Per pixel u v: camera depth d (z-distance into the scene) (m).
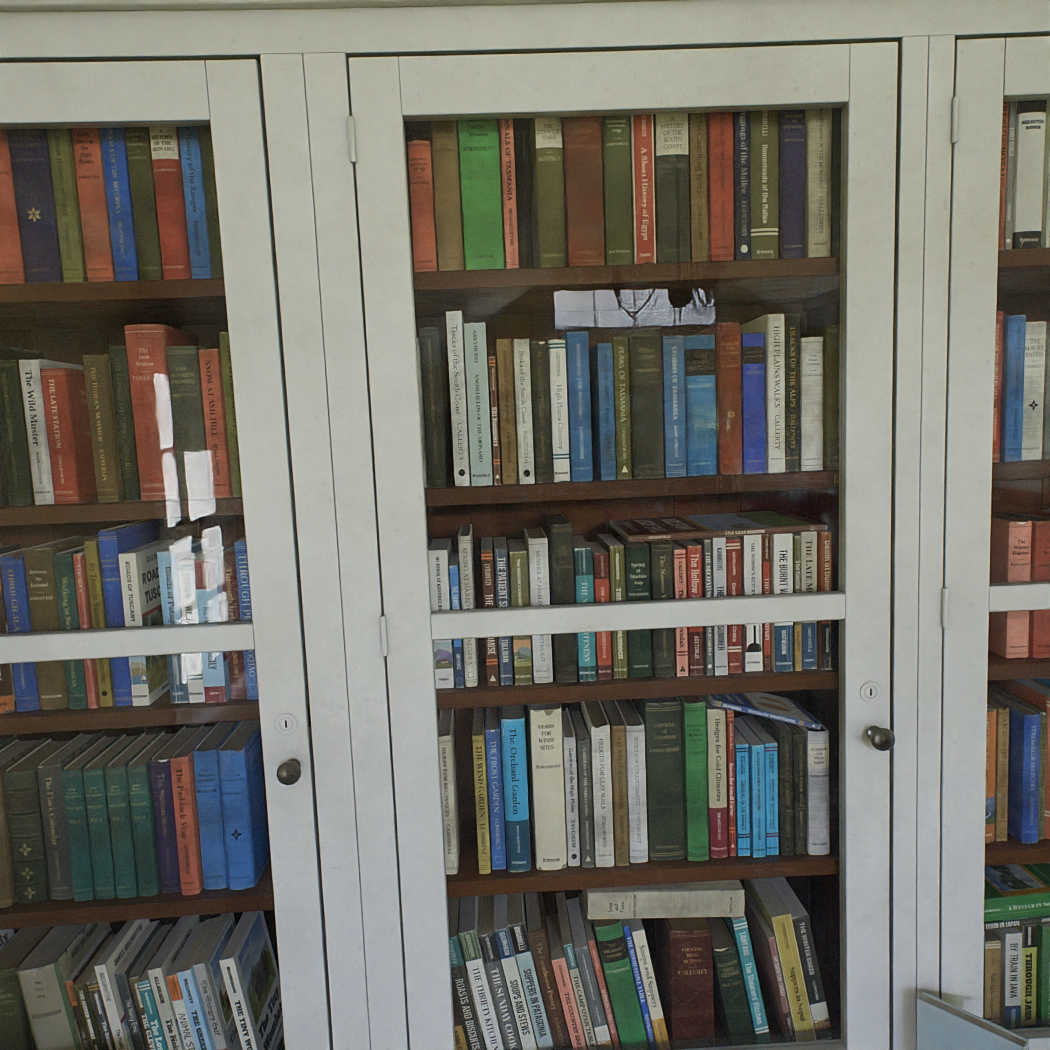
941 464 1.030
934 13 0.969
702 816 1.116
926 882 1.092
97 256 1.009
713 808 1.121
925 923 1.099
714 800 1.120
